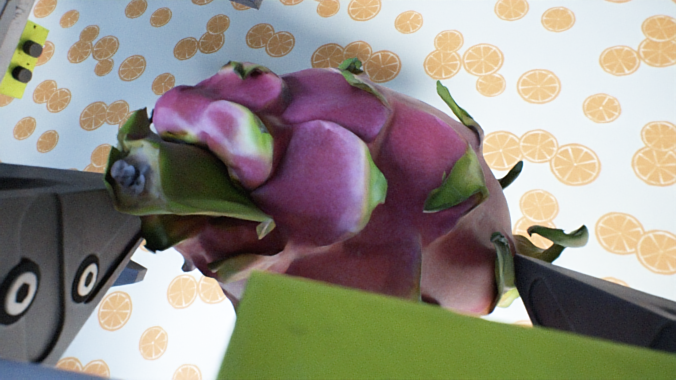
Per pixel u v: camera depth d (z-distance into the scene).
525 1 0.339
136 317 0.322
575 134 0.295
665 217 0.265
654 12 0.312
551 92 0.309
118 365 0.312
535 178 0.291
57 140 0.400
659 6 0.313
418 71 0.339
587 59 0.311
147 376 0.305
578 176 0.285
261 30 0.390
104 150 0.384
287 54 0.374
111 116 0.396
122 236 0.089
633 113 0.291
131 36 0.425
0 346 0.056
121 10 0.441
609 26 0.316
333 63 0.360
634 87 0.297
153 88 0.396
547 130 0.300
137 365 0.309
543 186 0.288
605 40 0.313
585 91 0.304
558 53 0.318
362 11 0.372
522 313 0.265
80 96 0.413
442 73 0.334
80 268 0.072
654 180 0.274
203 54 0.396
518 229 0.282
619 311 0.077
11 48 0.153
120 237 0.088
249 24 0.396
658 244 0.261
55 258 0.065
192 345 0.305
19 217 0.054
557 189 0.285
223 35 0.399
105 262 0.083
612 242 0.267
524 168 0.295
